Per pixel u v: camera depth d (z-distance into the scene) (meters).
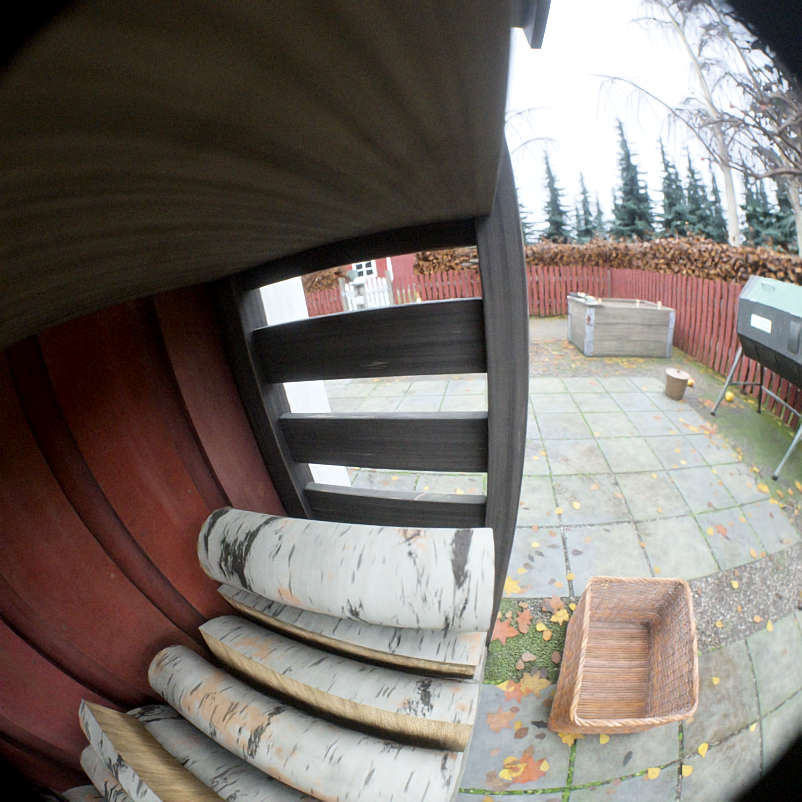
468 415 0.388
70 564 0.168
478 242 0.270
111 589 0.210
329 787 0.106
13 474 0.124
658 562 0.756
